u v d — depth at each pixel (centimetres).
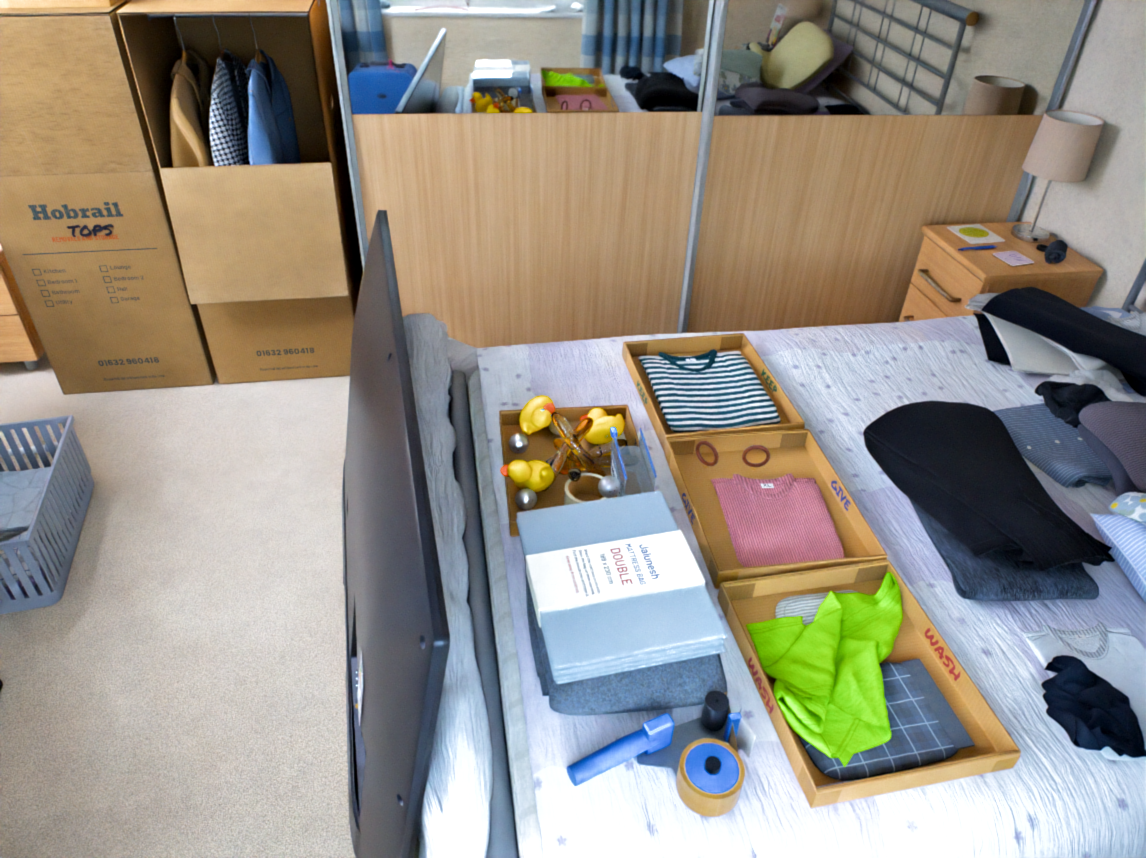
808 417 188.7
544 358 202.1
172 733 181.4
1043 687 127.5
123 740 179.6
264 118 247.5
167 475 251.6
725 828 110.1
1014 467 161.4
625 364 204.0
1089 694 124.1
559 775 116.1
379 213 211.3
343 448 264.8
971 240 262.2
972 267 247.8
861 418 188.1
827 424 186.6
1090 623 141.4
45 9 218.7
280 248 261.9
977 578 142.6
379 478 142.8
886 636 135.2
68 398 282.6
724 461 174.1
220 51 251.5
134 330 274.1
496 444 177.1
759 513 159.4
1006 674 132.1
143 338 276.3
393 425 143.5
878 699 123.8
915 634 137.9
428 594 108.5
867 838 110.4
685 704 123.9
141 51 234.6
